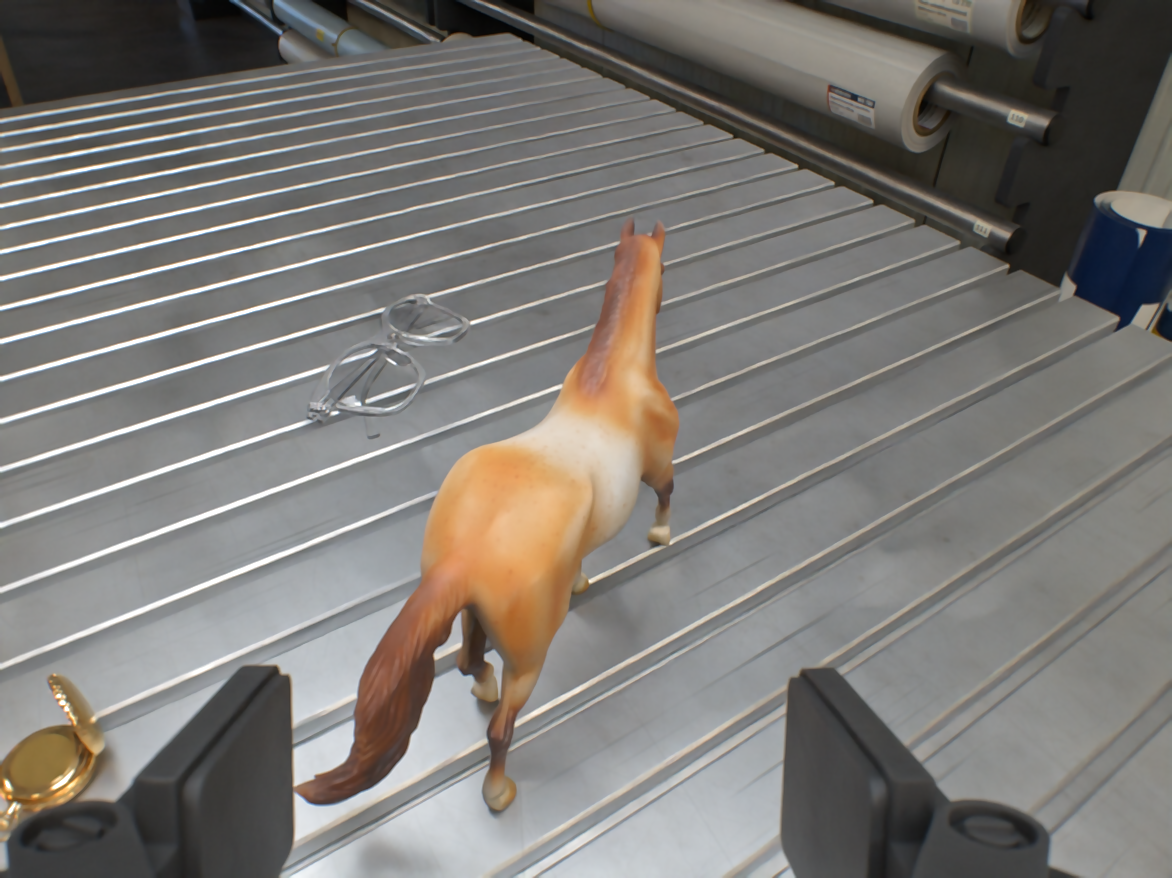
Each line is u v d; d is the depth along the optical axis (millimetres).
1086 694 364
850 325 596
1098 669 374
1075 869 305
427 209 731
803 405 523
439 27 2317
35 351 542
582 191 761
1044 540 437
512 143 852
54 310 581
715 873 301
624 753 337
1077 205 1236
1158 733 350
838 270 660
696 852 307
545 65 1060
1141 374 566
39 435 477
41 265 630
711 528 444
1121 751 356
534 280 632
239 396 514
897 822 102
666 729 346
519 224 705
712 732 346
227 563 408
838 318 603
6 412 492
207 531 424
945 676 370
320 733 353
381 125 877
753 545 428
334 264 642
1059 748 343
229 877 109
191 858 100
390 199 736
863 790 105
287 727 134
